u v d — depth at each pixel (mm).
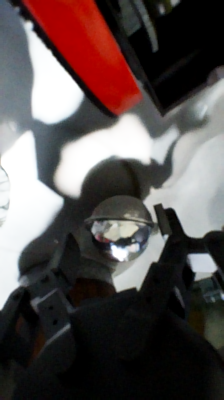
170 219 143
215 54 59
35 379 88
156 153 146
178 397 67
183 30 76
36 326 133
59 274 141
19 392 86
